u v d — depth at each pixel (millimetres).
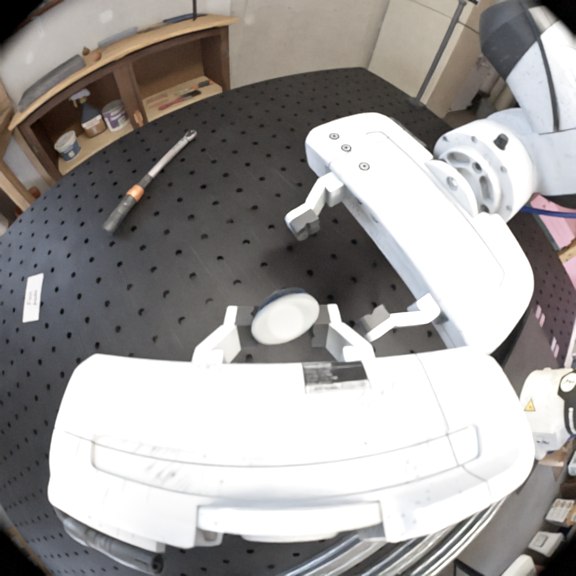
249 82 1346
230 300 380
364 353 111
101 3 320
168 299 370
